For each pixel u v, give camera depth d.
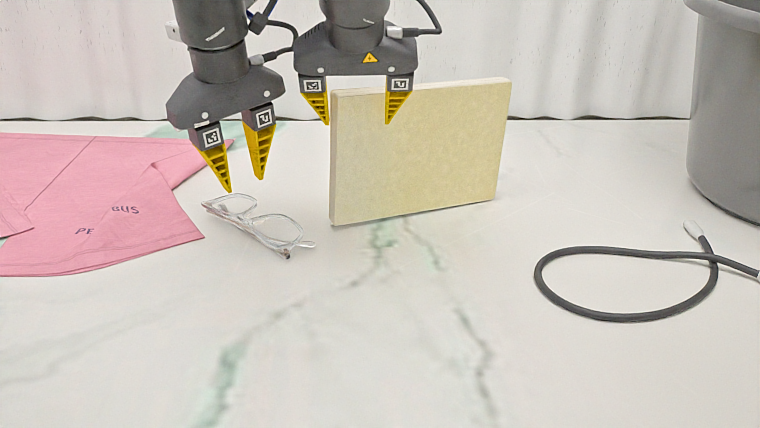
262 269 0.679
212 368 0.551
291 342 0.583
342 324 0.607
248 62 0.612
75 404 0.511
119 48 0.973
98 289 0.639
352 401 0.524
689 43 1.054
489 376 0.554
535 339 0.598
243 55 0.597
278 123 1.023
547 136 1.017
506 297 0.652
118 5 0.942
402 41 0.596
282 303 0.631
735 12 0.689
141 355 0.561
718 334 0.614
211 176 0.858
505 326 0.613
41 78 0.970
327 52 0.582
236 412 0.510
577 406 0.528
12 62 0.967
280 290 0.648
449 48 1.020
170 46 0.982
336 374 0.550
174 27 0.620
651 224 0.789
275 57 0.638
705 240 0.741
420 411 0.518
